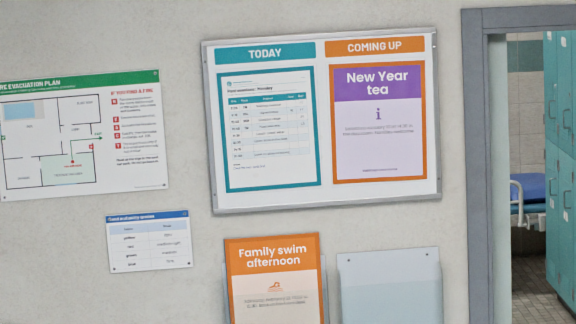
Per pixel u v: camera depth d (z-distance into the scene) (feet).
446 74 10.548
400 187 10.725
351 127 10.535
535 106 27.377
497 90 10.813
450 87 10.582
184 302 10.866
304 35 10.286
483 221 10.886
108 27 10.170
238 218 10.712
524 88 27.245
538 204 25.229
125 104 10.344
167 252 10.719
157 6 10.163
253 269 10.801
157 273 10.773
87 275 10.718
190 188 10.602
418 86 10.495
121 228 10.624
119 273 10.741
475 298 11.069
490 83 10.790
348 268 10.914
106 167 10.471
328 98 10.459
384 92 10.481
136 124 10.399
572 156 22.590
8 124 10.290
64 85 10.251
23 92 10.231
